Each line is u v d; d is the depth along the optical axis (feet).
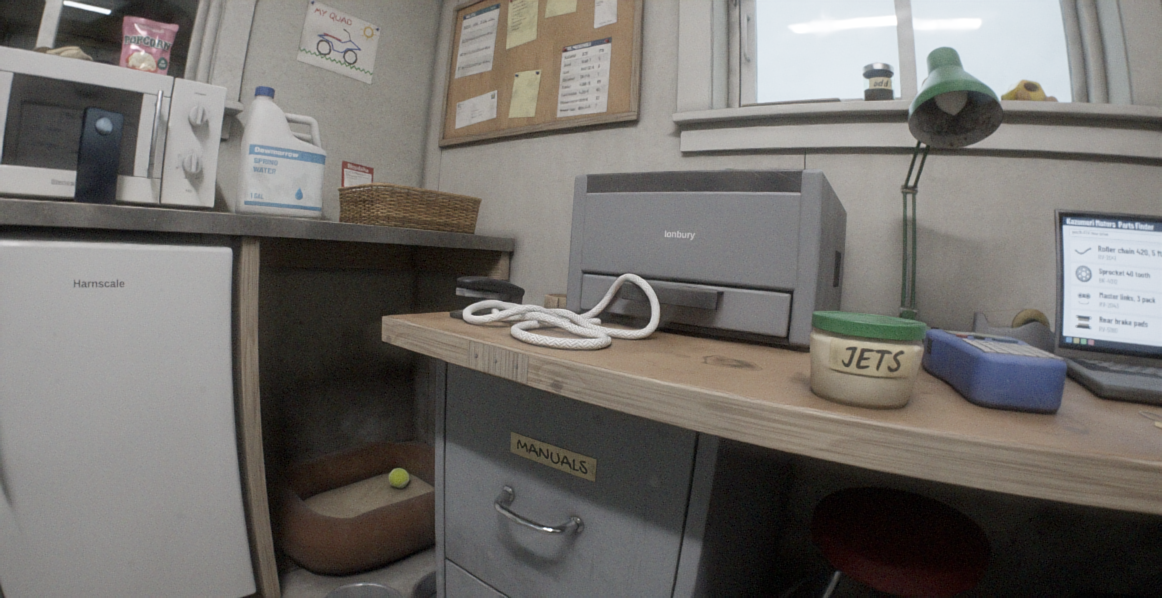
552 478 1.837
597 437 1.712
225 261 2.661
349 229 3.340
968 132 1.884
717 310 2.043
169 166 2.540
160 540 2.303
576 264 2.502
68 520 1.864
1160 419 0.799
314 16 4.352
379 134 5.205
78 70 1.992
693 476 1.488
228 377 2.711
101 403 2.072
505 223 4.911
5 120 1.706
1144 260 1.387
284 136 3.067
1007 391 0.993
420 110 5.618
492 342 1.713
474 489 2.111
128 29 2.489
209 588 2.534
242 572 2.739
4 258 1.632
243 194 2.932
